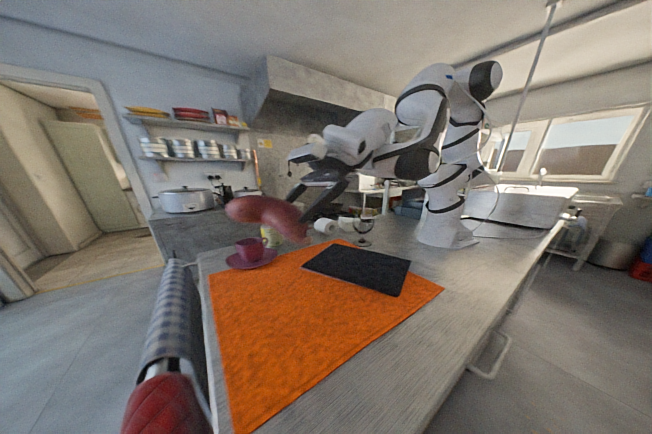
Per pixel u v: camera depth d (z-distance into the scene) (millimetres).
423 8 1050
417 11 1070
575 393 824
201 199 1490
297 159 319
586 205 1648
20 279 1445
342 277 471
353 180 2561
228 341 311
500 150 1322
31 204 2011
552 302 1382
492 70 434
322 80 1473
